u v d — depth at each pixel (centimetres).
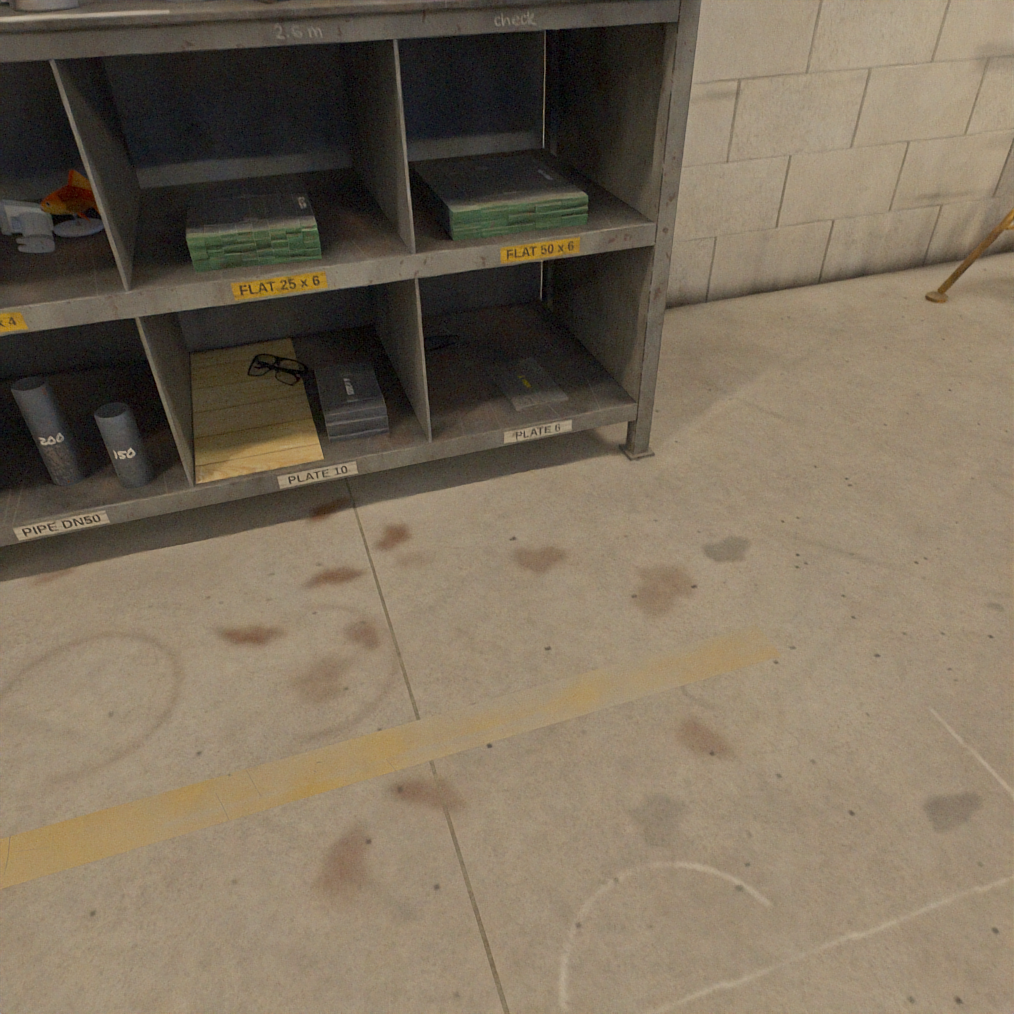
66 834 106.1
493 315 202.1
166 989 90.9
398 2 108.6
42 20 97.3
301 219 129.6
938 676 125.4
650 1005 88.9
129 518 143.1
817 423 185.2
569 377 175.7
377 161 144.9
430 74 169.4
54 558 150.6
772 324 227.8
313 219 129.5
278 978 91.6
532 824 106.3
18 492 144.1
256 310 187.0
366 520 158.6
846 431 182.3
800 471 170.0
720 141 211.2
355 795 110.1
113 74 151.5
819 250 242.9
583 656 129.6
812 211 233.7
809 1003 88.9
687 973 91.5
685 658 128.9
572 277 190.7
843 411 189.3
